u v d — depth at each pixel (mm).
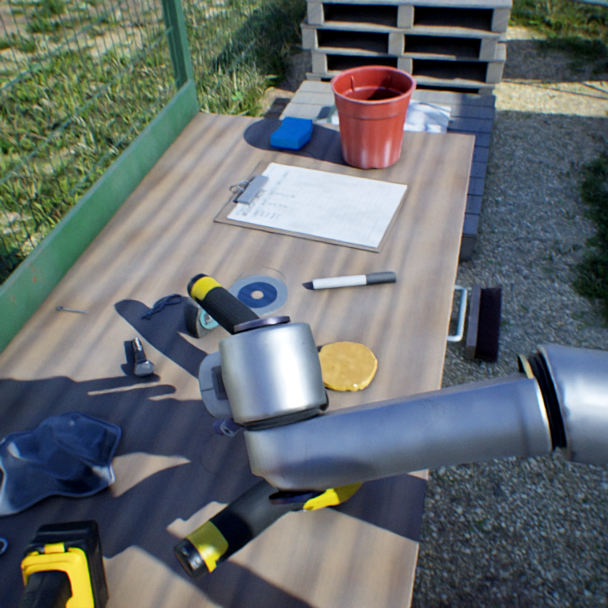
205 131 1486
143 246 1171
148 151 1342
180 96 1450
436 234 1165
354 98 1352
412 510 767
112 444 838
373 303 1036
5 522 775
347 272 1096
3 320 975
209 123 1515
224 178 1332
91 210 1166
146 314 1033
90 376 943
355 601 691
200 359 960
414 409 450
